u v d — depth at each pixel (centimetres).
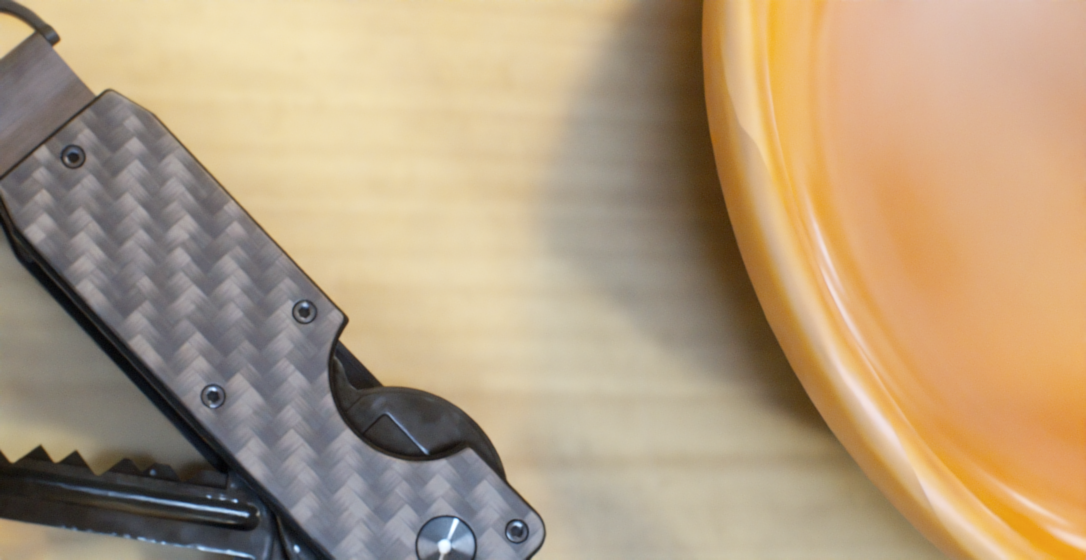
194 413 17.4
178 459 18.7
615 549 19.9
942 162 21.5
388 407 18.3
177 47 19.8
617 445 20.3
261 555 17.8
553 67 21.2
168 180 17.8
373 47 20.5
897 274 21.0
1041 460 21.1
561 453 20.0
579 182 20.9
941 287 21.1
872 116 21.4
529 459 19.9
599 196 20.9
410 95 20.5
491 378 20.0
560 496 19.9
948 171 21.5
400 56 20.6
